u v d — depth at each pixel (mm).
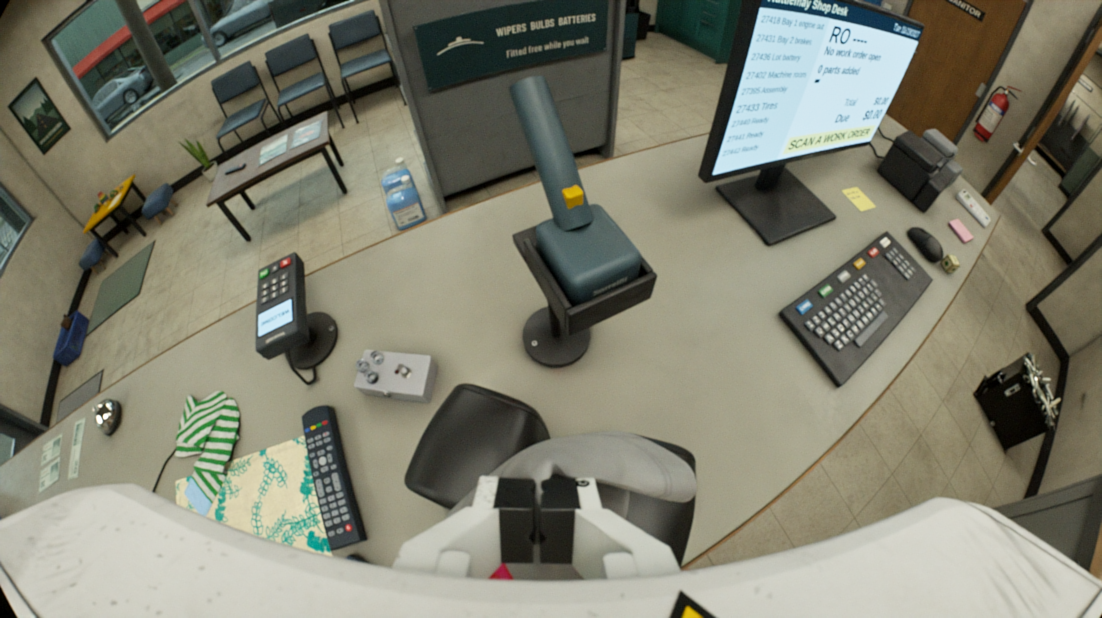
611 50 1663
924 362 1421
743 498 413
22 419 877
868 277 585
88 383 1374
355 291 611
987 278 1719
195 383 505
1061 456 780
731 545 1094
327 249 1929
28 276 1174
